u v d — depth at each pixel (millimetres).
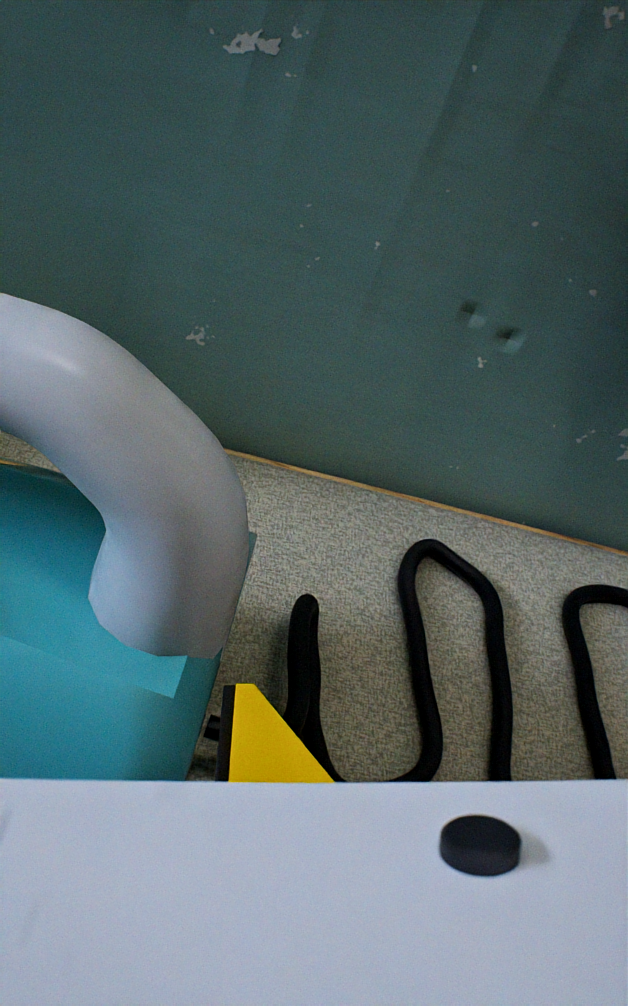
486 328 390
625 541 468
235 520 226
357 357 402
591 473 440
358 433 428
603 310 383
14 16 312
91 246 370
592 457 433
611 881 69
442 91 327
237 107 333
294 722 292
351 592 384
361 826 76
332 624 369
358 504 422
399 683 358
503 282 376
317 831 75
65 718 226
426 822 76
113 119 336
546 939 63
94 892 66
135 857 70
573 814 78
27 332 201
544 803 79
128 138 341
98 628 240
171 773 227
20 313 203
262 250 370
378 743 336
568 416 419
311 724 325
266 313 389
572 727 368
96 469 209
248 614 360
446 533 426
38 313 205
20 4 310
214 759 312
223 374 409
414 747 339
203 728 319
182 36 316
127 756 226
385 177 349
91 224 364
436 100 329
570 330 390
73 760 227
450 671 370
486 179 348
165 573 223
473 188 351
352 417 422
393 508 428
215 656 253
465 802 79
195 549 220
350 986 58
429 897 67
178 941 62
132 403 207
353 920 64
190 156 345
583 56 317
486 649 384
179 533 217
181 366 407
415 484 447
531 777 345
